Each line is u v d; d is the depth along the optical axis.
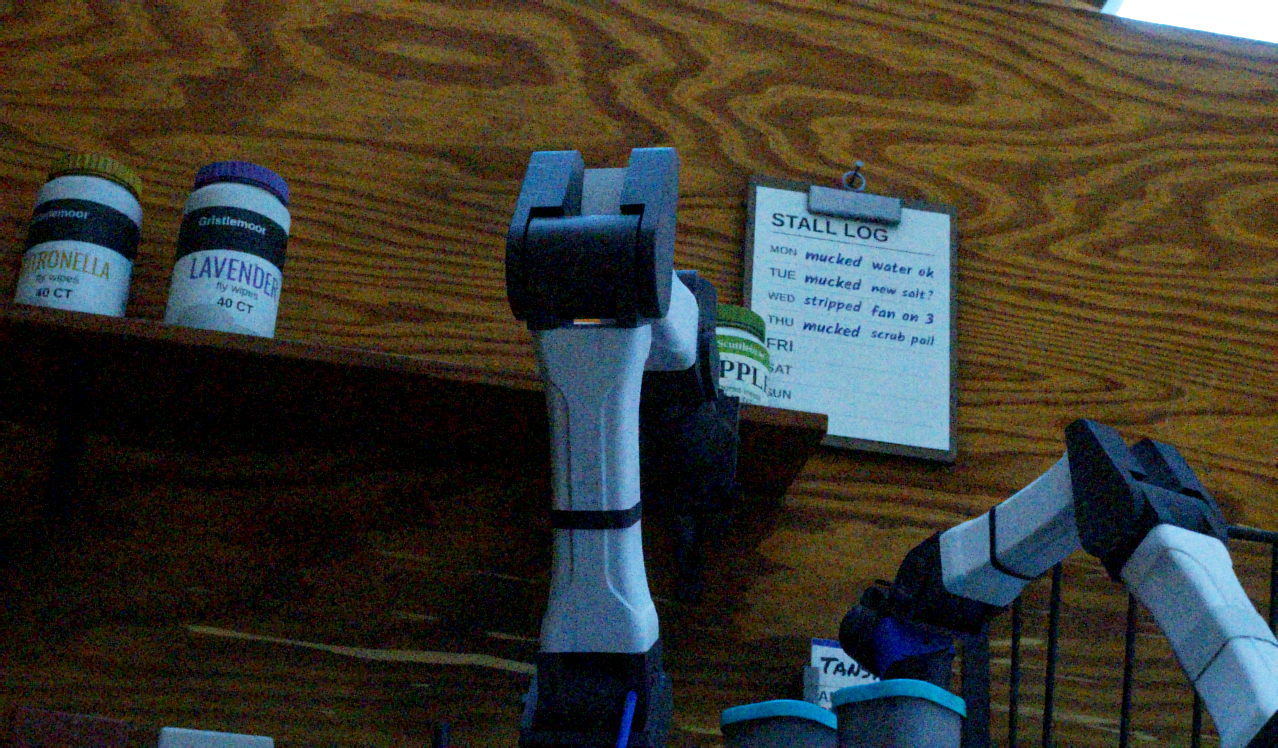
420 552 2.028
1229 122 2.402
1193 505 1.571
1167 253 2.316
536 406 1.958
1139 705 2.094
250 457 2.037
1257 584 2.171
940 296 2.223
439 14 2.277
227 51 2.213
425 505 2.049
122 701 1.922
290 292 2.115
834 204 2.236
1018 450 2.185
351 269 2.137
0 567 1.952
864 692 1.623
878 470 2.148
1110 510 1.559
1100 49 2.412
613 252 1.246
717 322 2.058
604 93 2.273
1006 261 2.276
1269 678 1.415
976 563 1.723
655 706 1.264
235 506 2.015
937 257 2.242
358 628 1.988
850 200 2.241
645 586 1.302
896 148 2.310
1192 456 2.218
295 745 1.933
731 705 2.021
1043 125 2.356
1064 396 2.221
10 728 1.783
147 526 1.992
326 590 1.997
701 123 2.279
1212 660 1.454
